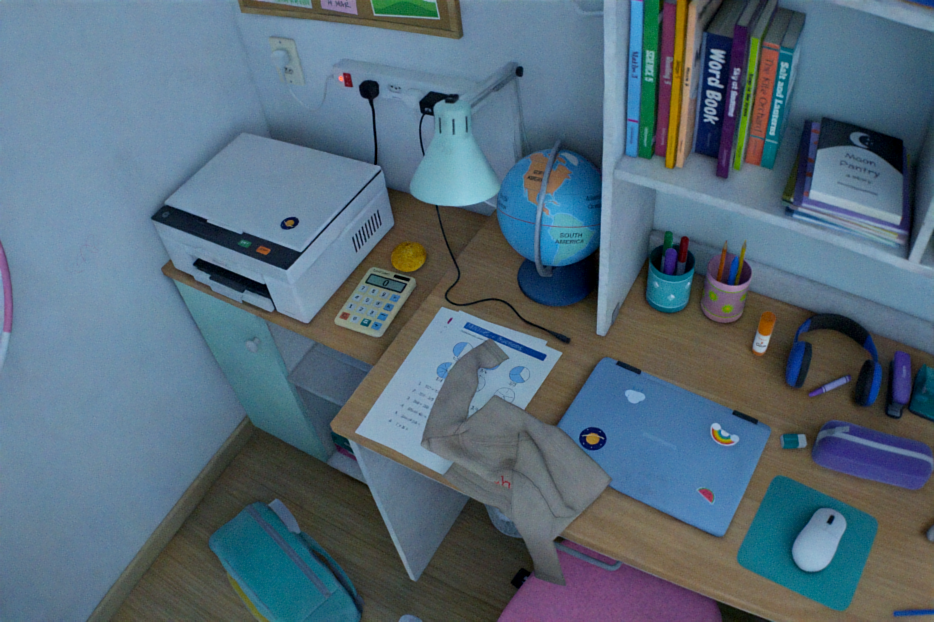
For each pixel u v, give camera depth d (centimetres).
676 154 97.8
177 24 139.8
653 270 123.8
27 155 118.8
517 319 131.4
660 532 101.8
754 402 114.4
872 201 84.7
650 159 100.5
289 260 130.4
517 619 128.3
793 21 87.7
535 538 108.3
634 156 101.1
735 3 92.5
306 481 198.5
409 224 157.4
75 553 158.2
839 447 100.4
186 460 188.3
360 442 119.1
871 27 85.4
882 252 84.9
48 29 112.8
